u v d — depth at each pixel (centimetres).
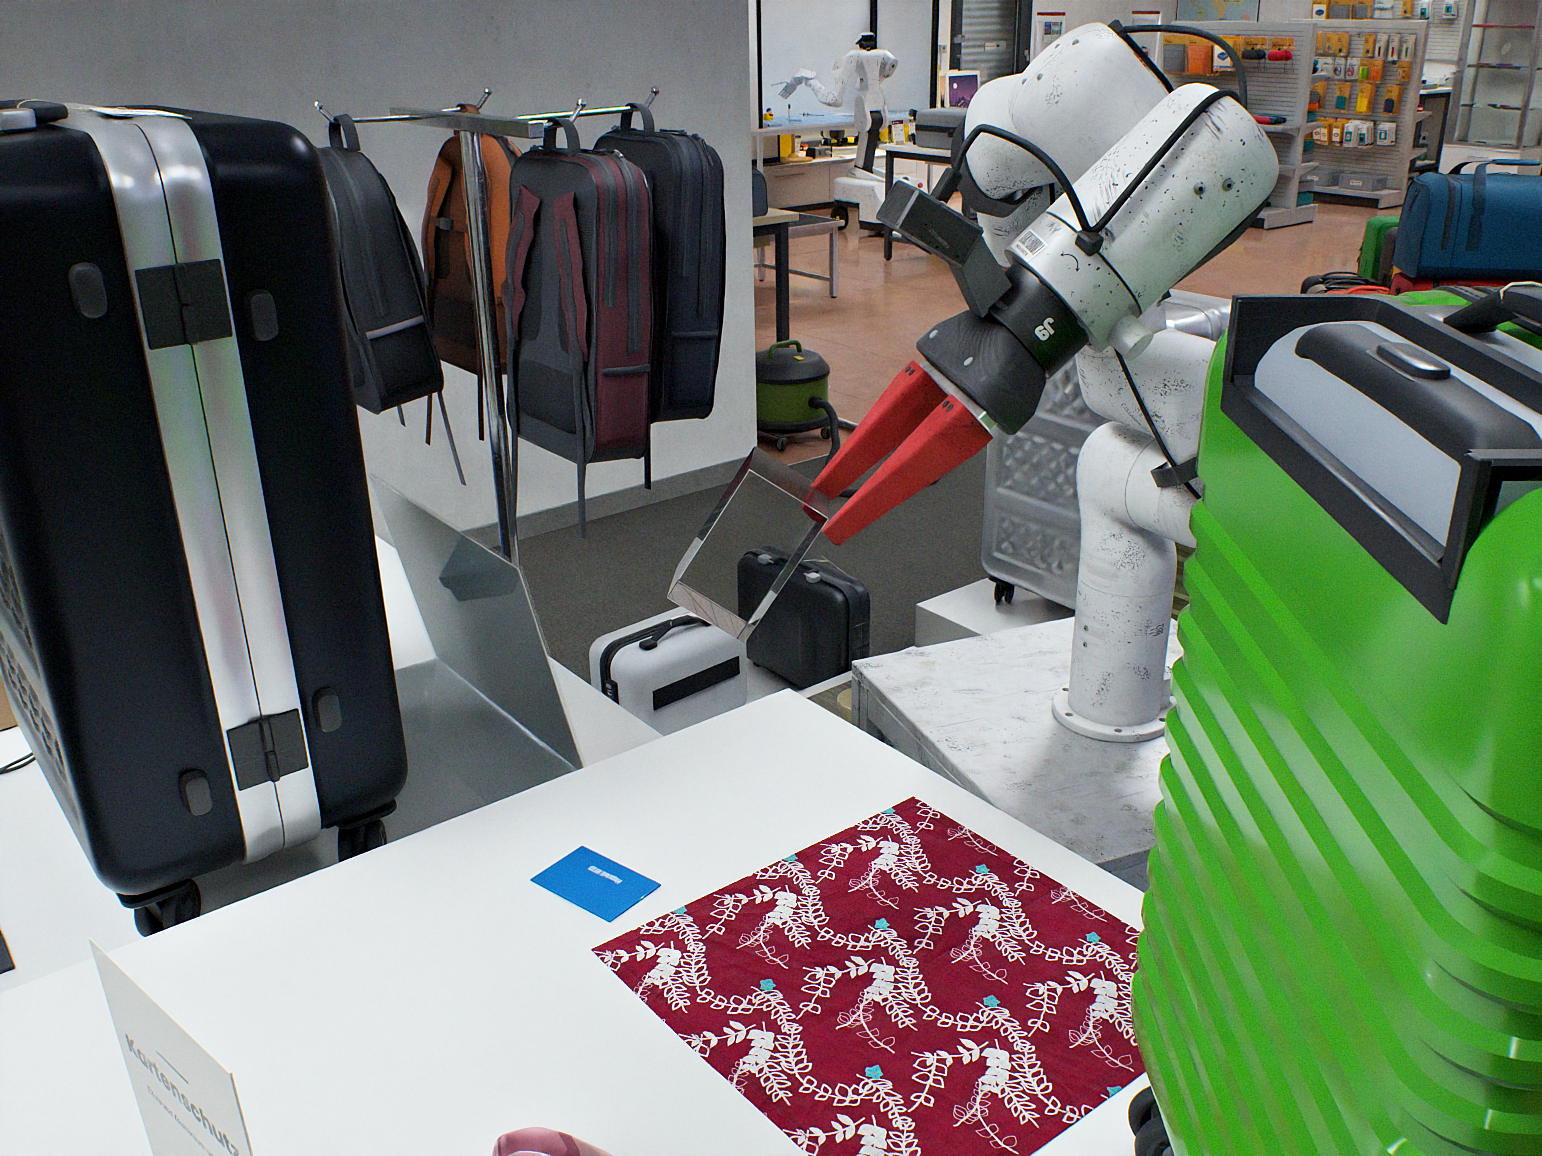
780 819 115.6
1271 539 55.0
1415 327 54.1
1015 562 307.4
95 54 322.2
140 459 94.7
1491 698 37.5
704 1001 94.5
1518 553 36.8
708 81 432.9
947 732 137.1
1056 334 68.7
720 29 429.5
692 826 114.9
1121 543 128.9
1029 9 1299.0
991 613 315.1
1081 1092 85.8
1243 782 59.5
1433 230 402.7
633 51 412.9
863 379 618.1
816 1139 82.7
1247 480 57.8
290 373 99.7
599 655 298.9
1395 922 44.6
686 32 422.2
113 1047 90.8
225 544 100.3
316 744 110.8
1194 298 274.3
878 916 103.0
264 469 100.8
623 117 225.8
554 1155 73.6
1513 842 38.2
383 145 374.1
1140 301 68.5
